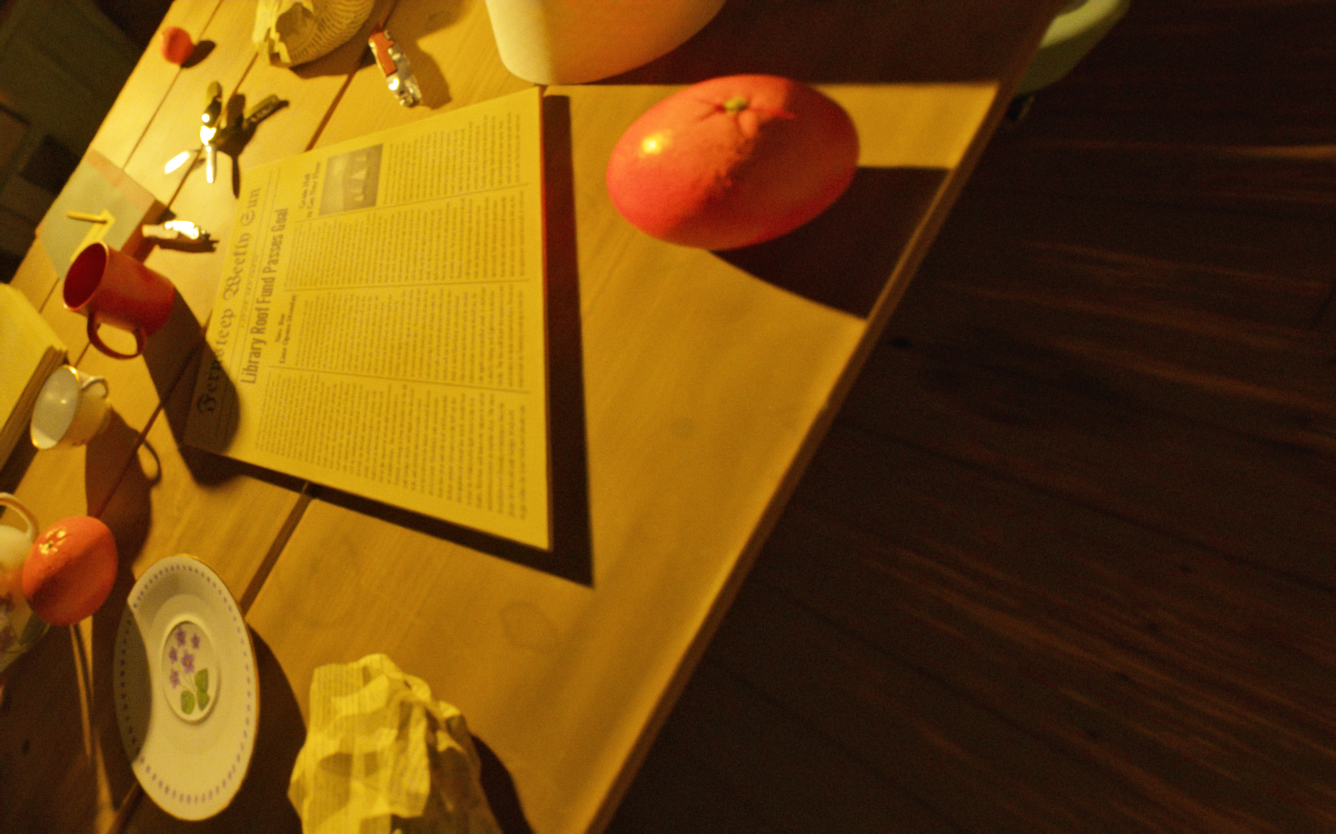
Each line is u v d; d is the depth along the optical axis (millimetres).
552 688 204
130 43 2084
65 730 370
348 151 402
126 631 346
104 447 478
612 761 186
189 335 459
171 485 398
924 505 579
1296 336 479
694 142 188
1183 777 437
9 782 387
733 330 210
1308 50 532
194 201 548
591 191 271
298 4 455
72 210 729
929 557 563
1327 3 536
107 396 470
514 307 267
